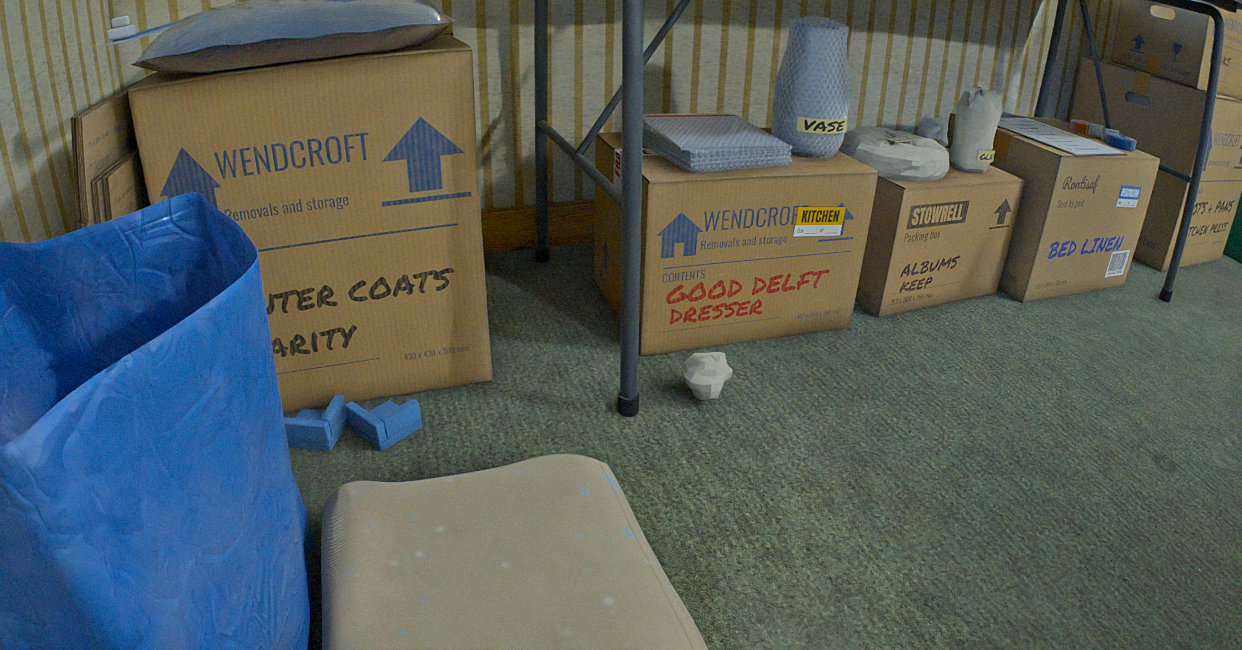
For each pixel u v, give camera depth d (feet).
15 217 2.342
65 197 2.845
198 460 1.171
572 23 4.297
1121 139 4.158
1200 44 4.084
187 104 2.371
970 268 4.194
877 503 2.665
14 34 2.265
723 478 2.822
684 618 1.988
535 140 4.289
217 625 1.186
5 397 1.632
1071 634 1.989
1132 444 2.910
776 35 4.727
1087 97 5.322
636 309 2.975
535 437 3.054
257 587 1.368
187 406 1.130
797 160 3.587
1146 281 4.708
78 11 2.924
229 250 1.679
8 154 2.281
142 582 0.989
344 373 3.152
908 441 3.018
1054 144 3.987
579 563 2.103
